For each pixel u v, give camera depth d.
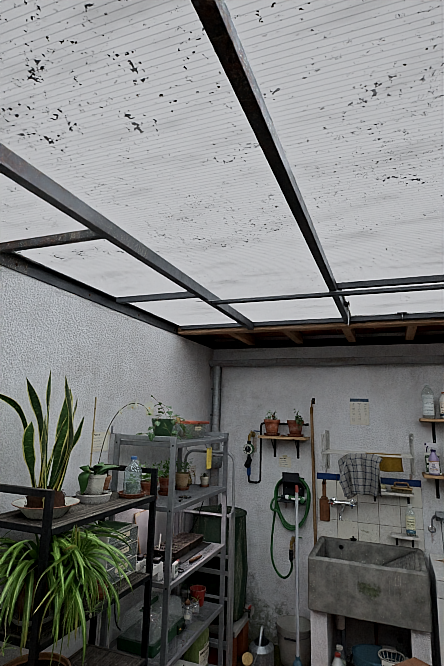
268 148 1.030
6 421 1.869
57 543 1.624
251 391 3.923
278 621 3.326
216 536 3.219
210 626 3.090
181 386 3.461
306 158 1.143
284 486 3.651
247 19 0.747
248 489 3.762
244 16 0.741
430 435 3.334
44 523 1.569
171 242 1.737
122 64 0.852
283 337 3.915
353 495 3.108
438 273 2.004
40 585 1.525
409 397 3.439
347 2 0.711
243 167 1.194
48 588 1.554
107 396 2.545
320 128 1.023
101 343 2.515
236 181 1.267
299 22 0.749
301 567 3.486
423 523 3.232
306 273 2.061
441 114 0.964
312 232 1.498
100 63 0.851
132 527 2.203
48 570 1.575
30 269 2.022
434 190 1.283
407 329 3.074
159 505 2.411
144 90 0.919
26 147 1.133
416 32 0.762
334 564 2.873
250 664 2.727
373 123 1.000
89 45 0.810
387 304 2.604
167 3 0.722
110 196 1.379
